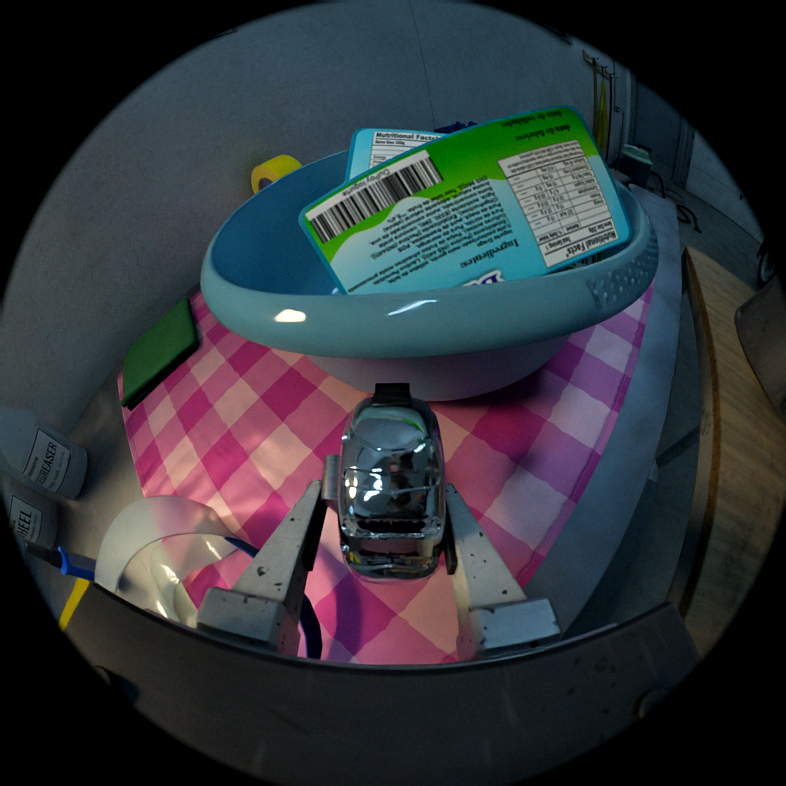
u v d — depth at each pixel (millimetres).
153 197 295
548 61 648
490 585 56
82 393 340
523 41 490
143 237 322
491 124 88
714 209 2217
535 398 209
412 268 122
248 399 257
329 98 387
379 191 106
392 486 67
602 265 82
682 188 2566
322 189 252
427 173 101
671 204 381
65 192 154
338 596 161
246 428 241
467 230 113
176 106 210
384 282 125
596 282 82
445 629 141
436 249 117
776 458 124
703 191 2211
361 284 125
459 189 104
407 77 443
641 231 94
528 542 159
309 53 276
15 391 201
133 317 378
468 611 52
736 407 173
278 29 193
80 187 174
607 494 162
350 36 281
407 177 103
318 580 168
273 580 55
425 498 66
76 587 163
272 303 100
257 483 212
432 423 80
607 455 176
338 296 92
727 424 170
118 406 305
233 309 110
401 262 121
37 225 137
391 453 70
